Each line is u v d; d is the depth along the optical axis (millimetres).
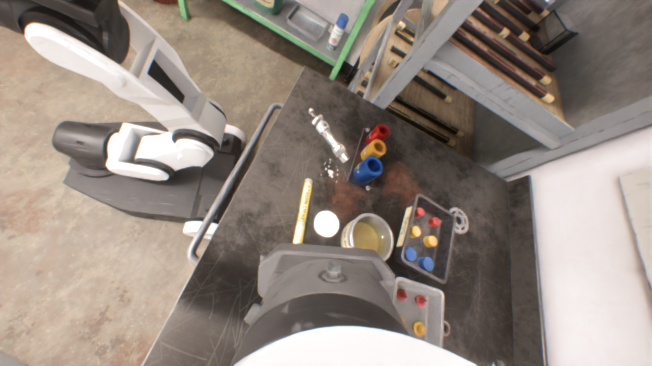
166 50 575
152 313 1029
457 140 903
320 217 443
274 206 446
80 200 1068
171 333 335
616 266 457
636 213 452
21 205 993
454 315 508
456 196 628
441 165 647
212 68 1522
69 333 923
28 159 1050
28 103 1116
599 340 437
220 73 1531
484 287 561
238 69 1589
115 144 885
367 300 102
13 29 426
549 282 543
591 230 514
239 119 1473
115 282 1019
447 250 513
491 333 526
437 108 924
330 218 450
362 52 1327
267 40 1761
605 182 527
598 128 532
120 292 1014
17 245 951
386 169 573
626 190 479
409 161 609
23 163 1039
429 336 456
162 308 1046
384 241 467
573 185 581
